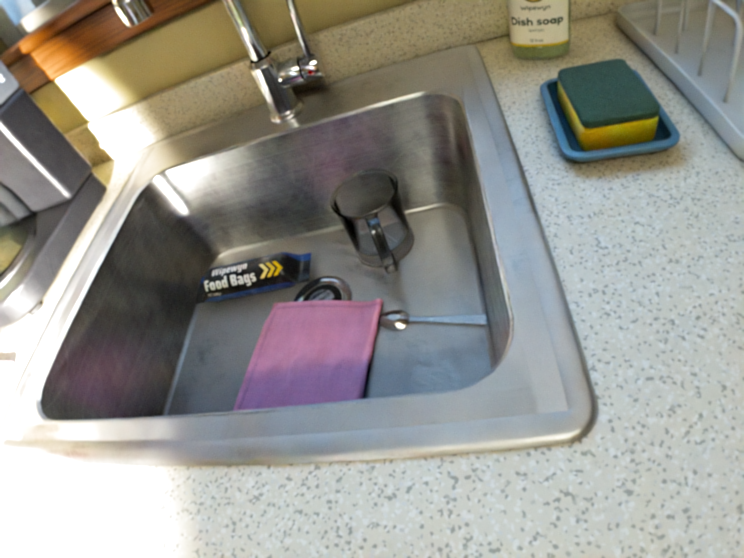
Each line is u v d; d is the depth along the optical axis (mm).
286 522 240
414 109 502
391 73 540
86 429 329
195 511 260
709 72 358
